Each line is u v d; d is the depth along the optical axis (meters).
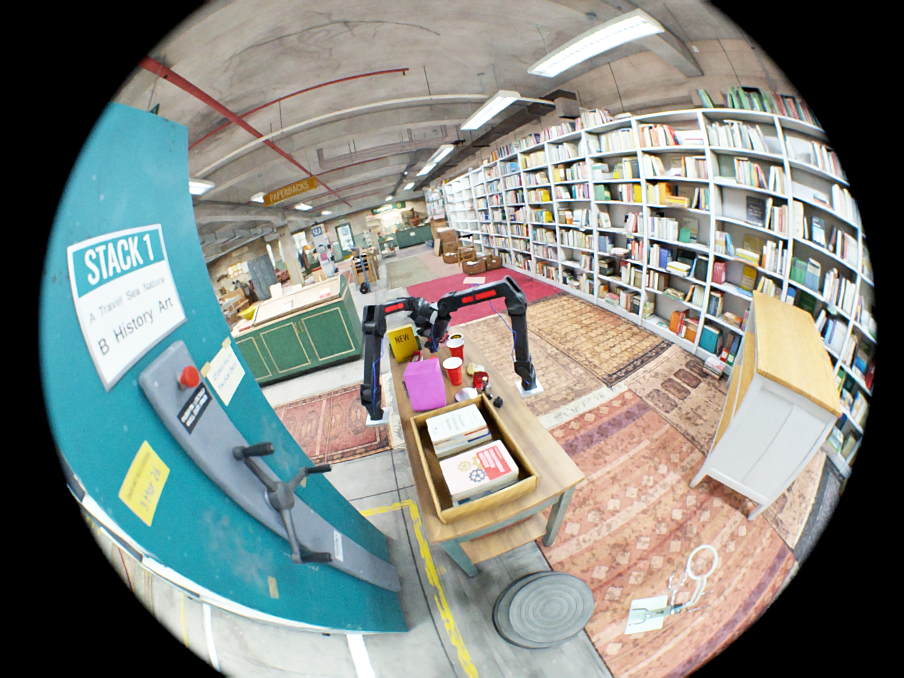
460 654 0.478
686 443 1.196
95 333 0.096
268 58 0.803
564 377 2.155
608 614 0.506
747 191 0.962
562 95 2.138
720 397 1.369
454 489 0.605
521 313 0.888
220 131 1.444
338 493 0.889
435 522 0.592
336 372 2.900
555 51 1.057
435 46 1.431
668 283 2.192
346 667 0.328
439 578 0.897
